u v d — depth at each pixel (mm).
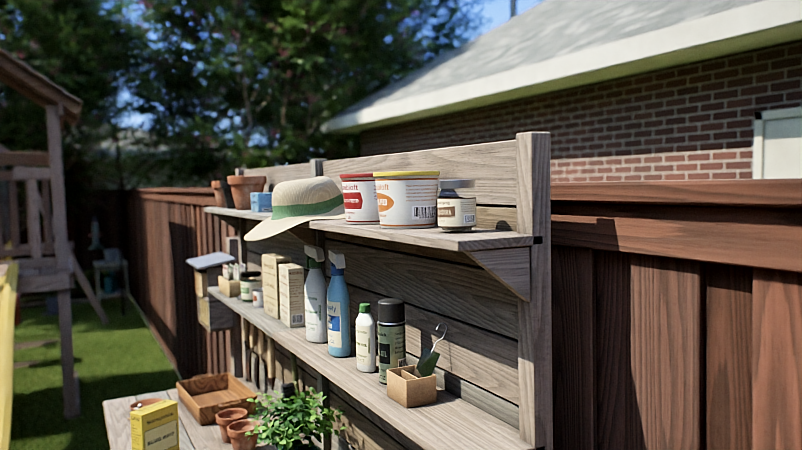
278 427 1832
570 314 1288
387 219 1325
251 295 2584
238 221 3039
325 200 1804
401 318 1476
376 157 1714
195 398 2830
